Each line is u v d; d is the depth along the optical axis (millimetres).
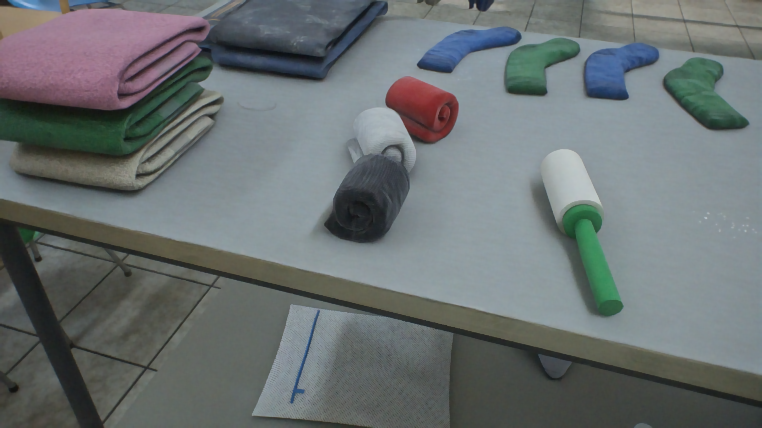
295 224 627
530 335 529
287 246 598
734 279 573
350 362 1199
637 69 988
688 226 640
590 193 605
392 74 948
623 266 585
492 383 1221
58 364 905
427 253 594
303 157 737
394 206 596
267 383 1189
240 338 1303
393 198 596
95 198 656
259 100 862
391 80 929
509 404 1181
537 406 1179
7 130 635
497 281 563
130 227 617
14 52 617
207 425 1128
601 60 975
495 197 676
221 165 717
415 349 1237
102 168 649
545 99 887
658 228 636
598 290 528
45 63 605
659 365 504
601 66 954
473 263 583
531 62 955
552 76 956
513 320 525
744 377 485
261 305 1385
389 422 1118
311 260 581
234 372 1228
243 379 1215
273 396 1154
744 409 1184
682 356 495
